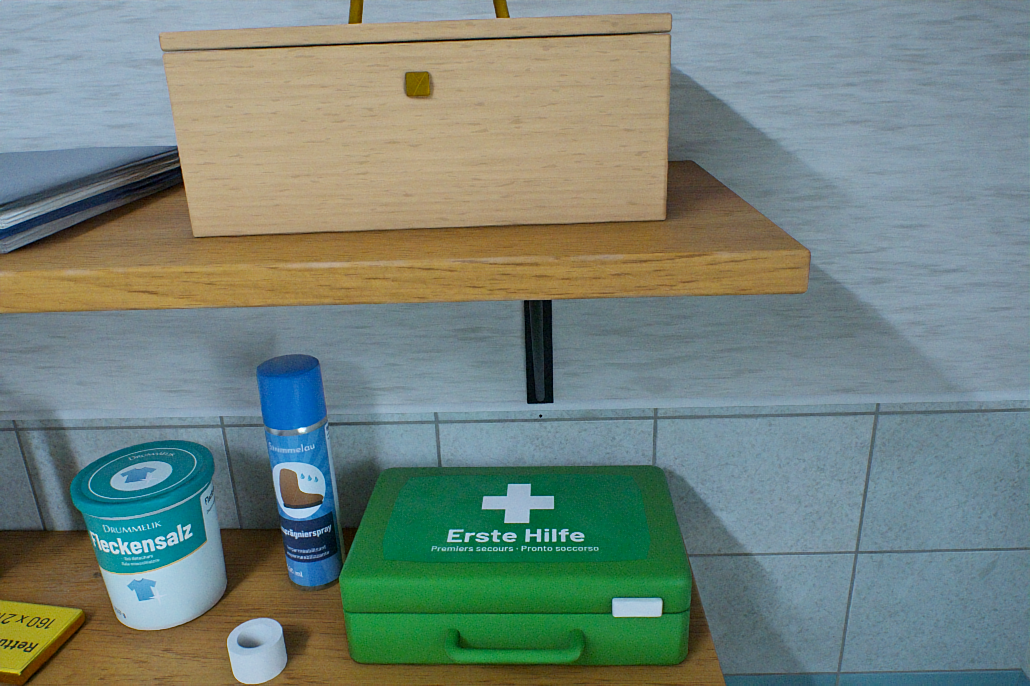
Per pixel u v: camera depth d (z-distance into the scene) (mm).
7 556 740
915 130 634
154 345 717
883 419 719
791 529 762
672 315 695
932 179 647
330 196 427
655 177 425
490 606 569
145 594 623
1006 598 785
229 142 416
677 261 370
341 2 611
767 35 612
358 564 582
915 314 689
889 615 795
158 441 684
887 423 720
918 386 713
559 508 642
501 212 431
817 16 606
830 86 624
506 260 372
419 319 702
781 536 765
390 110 411
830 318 692
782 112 632
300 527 657
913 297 683
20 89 640
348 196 427
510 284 376
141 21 619
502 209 430
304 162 420
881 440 726
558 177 425
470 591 565
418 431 735
